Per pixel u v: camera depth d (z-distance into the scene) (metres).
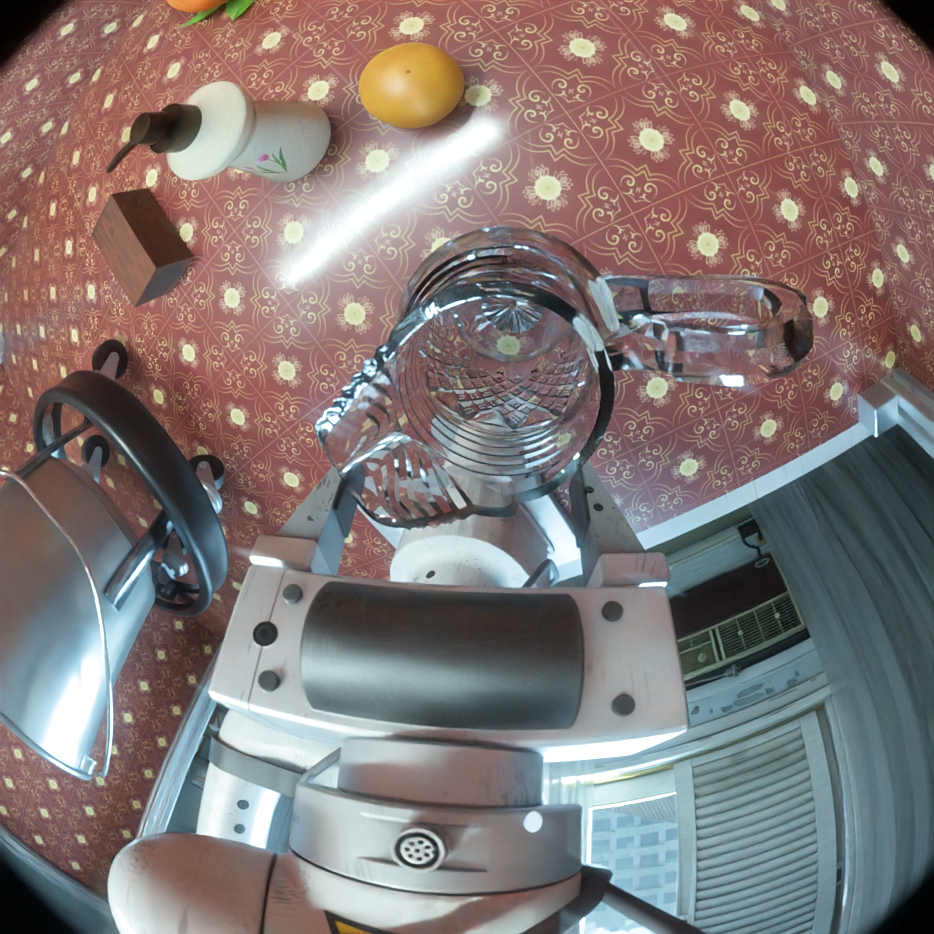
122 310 0.337
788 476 0.358
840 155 0.170
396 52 0.159
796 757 0.696
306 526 0.141
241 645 0.096
